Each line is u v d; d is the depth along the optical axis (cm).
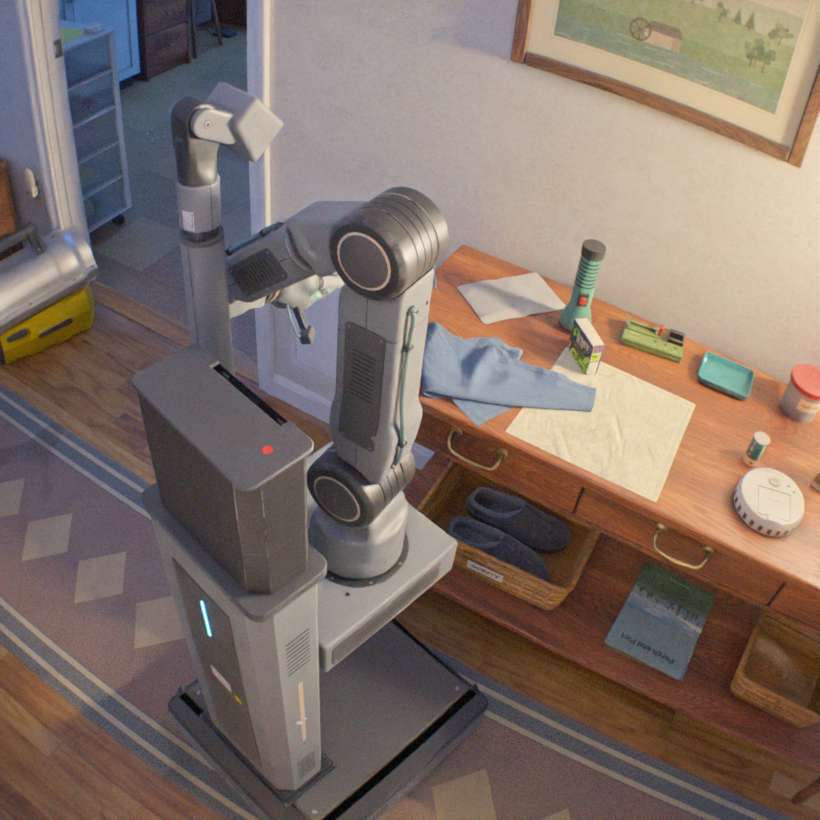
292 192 199.2
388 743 148.9
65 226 265.5
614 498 130.4
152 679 180.2
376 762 145.7
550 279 171.6
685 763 171.8
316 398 243.0
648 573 188.2
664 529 133.1
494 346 153.5
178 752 167.2
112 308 279.7
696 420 143.1
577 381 148.2
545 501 146.0
